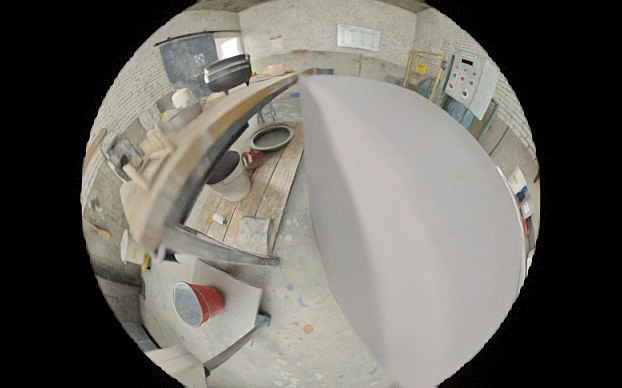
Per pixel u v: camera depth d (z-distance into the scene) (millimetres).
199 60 740
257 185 875
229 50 3543
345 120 106
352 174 124
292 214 995
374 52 1346
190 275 690
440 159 66
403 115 102
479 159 79
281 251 852
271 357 398
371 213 102
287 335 527
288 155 1020
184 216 270
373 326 103
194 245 184
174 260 239
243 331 444
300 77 226
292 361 388
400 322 55
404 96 171
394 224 73
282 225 951
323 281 741
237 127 271
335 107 116
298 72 508
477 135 454
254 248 640
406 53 1035
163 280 582
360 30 913
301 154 1022
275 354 420
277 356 409
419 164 62
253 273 765
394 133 78
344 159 135
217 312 437
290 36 1271
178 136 183
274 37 1265
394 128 83
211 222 732
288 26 1004
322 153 223
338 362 372
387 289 82
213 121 181
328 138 169
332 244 313
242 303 556
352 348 442
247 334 328
